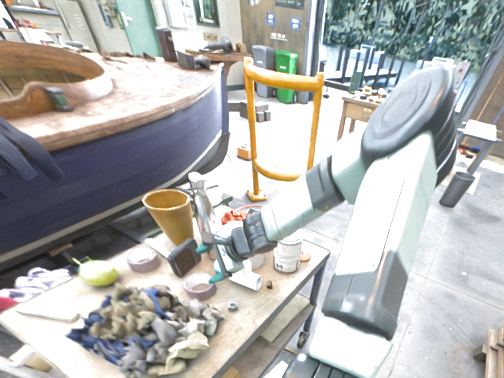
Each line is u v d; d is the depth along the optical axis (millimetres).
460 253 2441
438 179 262
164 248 772
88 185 1061
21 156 774
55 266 1703
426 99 210
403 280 241
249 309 671
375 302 206
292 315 1027
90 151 996
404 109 224
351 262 234
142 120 1121
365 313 206
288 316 1018
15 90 1663
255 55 5634
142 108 1126
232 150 3561
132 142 1134
